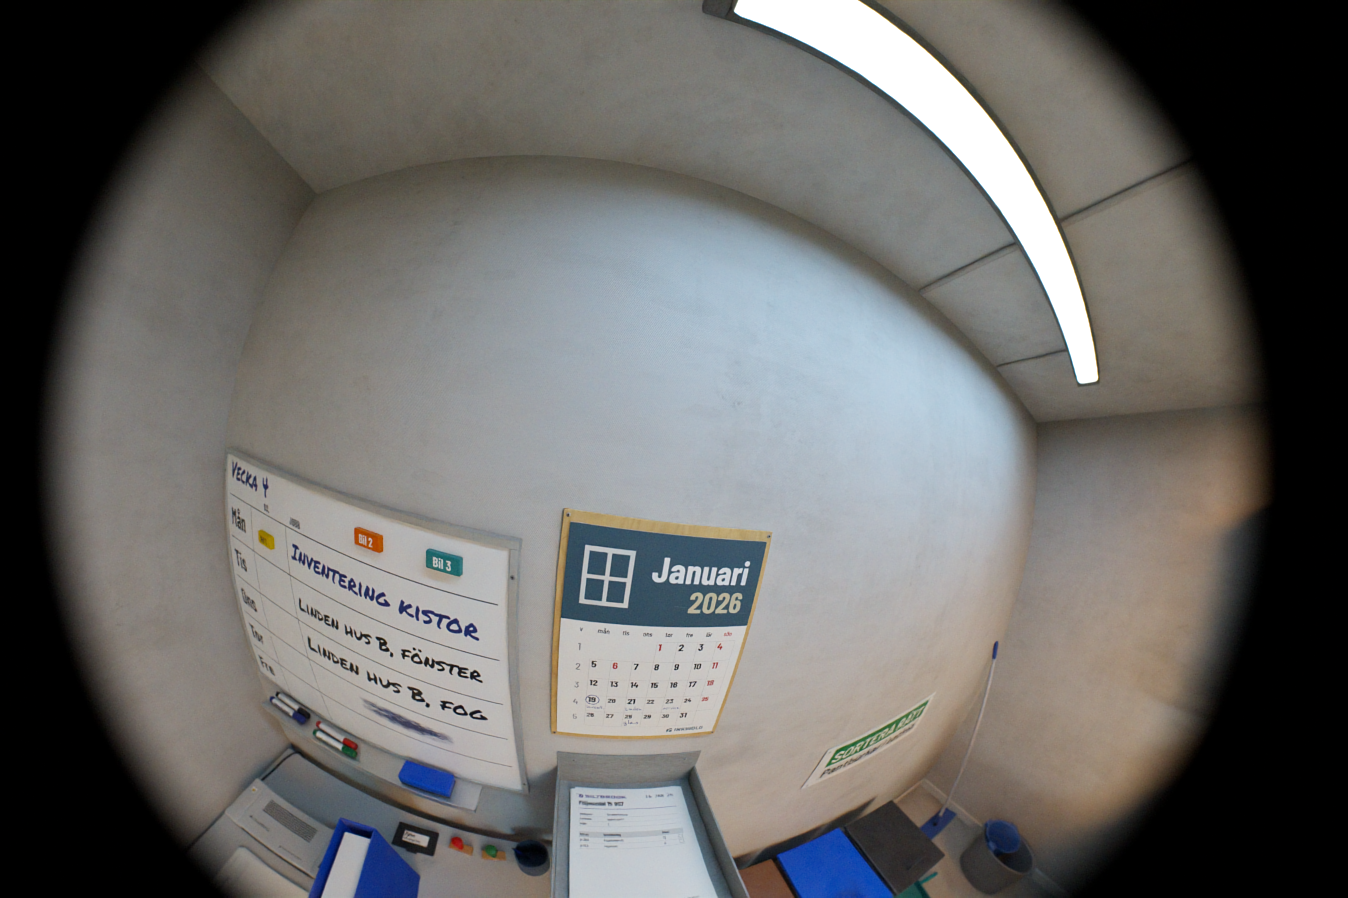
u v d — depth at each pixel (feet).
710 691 1.249
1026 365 1.636
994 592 2.042
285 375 0.854
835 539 1.421
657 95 0.760
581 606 1.152
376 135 0.602
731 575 1.272
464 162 1.064
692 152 1.133
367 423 1.007
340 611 0.889
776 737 1.367
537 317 1.172
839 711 1.471
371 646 0.919
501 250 1.135
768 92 0.638
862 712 1.529
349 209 0.893
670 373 1.272
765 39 0.357
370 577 0.953
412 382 1.060
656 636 1.206
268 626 0.693
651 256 1.268
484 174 1.097
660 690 1.203
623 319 1.239
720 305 1.324
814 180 1.118
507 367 1.148
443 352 1.090
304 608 0.816
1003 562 2.078
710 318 1.312
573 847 0.606
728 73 0.579
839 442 1.433
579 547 1.159
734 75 0.584
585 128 0.983
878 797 1.806
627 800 1.007
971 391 1.821
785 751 1.387
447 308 1.090
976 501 1.809
